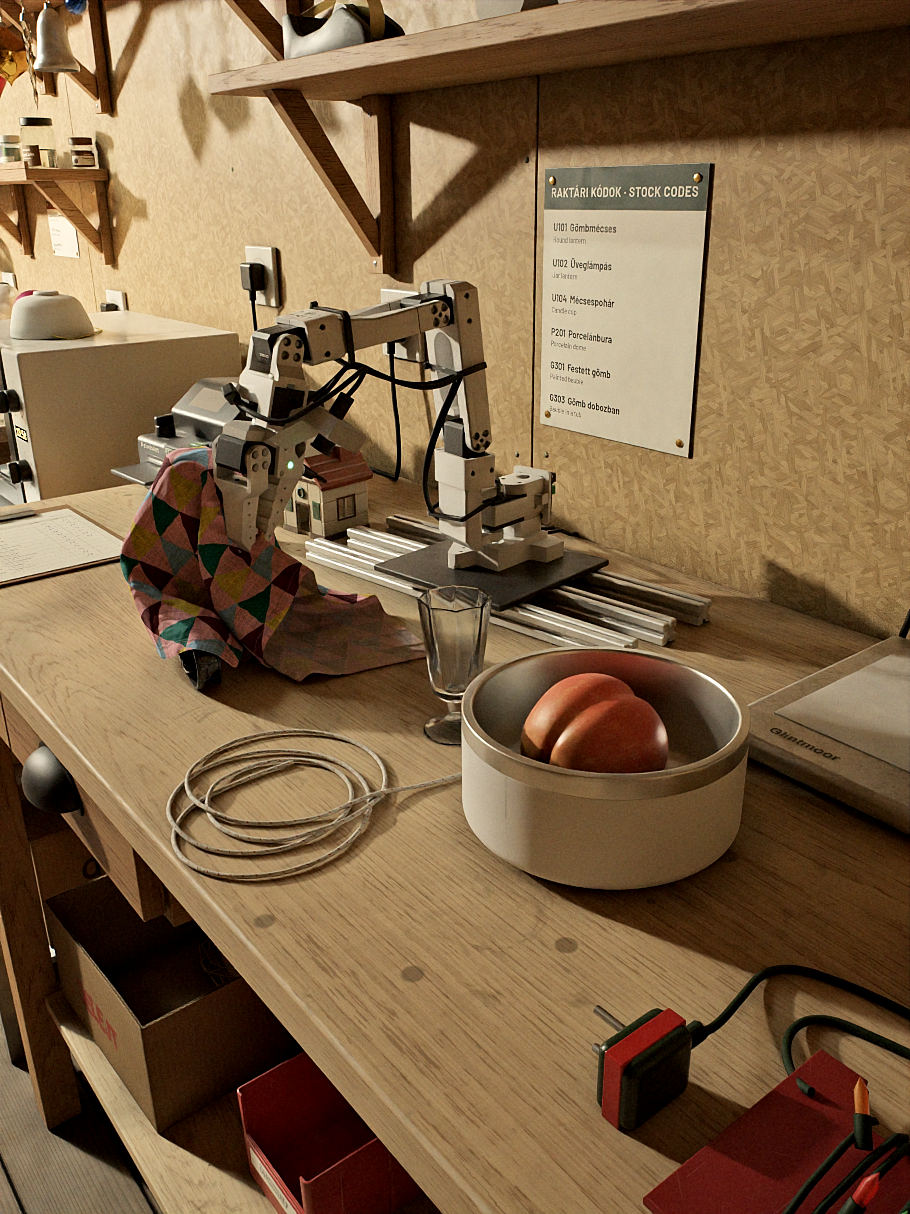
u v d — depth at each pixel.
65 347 1.414
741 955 0.509
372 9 1.052
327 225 1.377
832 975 0.490
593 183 0.995
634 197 0.960
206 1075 1.226
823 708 0.701
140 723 0.739
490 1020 0.471
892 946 0.514
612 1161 0.402
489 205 1.120
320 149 1.176
